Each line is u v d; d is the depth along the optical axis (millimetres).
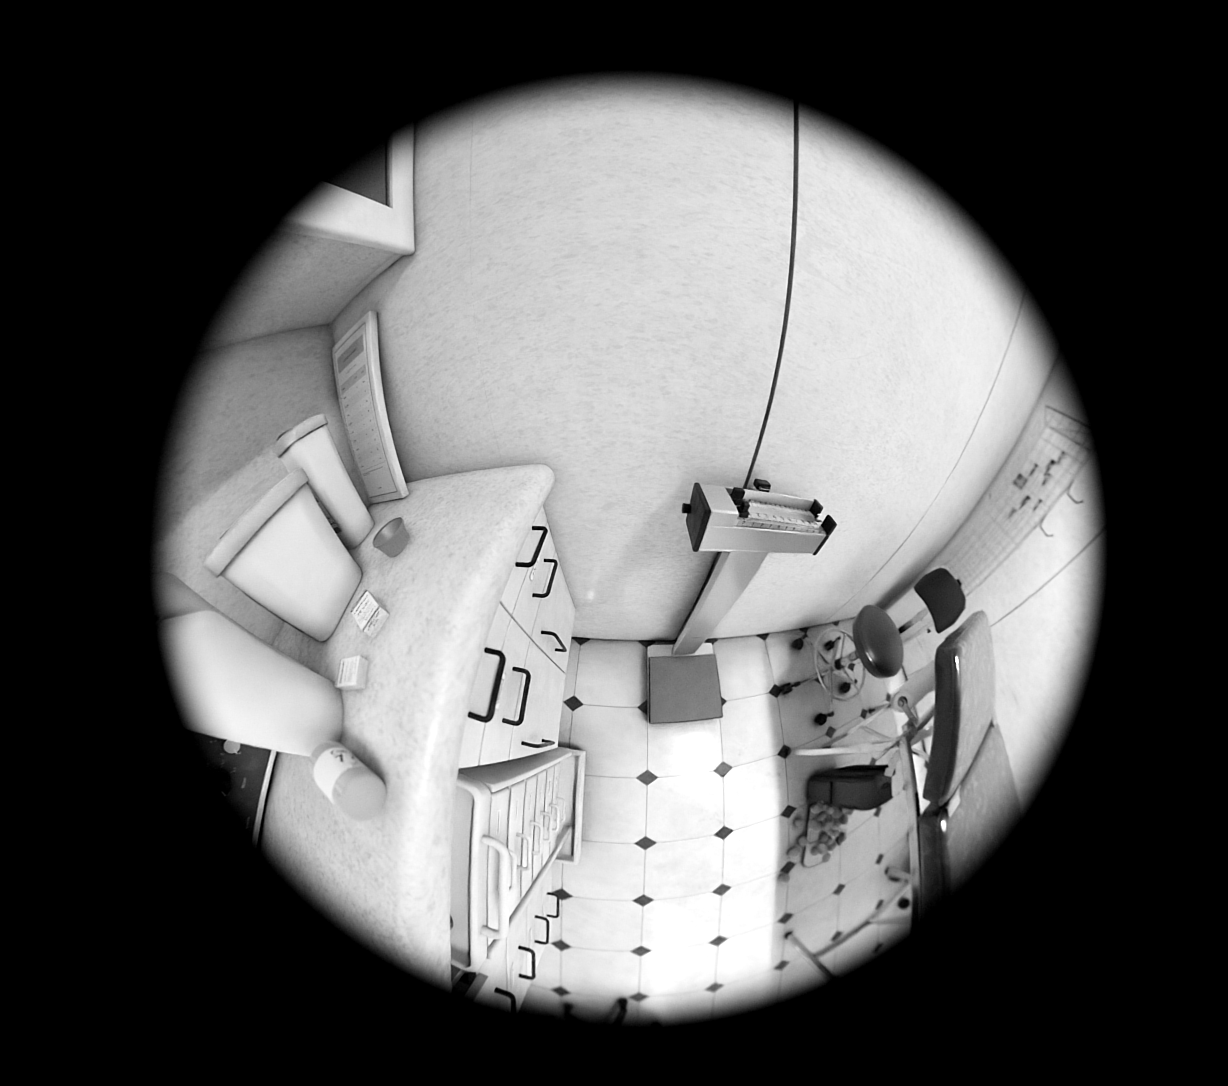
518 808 192
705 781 576
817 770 482
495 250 102
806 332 185
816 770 484
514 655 338
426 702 118
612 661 993
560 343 249
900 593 857
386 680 116
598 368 285
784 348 220
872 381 197
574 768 571
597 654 1015
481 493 341
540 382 296
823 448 340
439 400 286
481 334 214
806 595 772
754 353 241
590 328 234
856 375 205
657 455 400
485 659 251
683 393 311
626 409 338
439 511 308
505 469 403
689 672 874
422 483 397
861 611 593
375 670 118
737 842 326
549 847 219
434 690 129
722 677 921
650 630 966
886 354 141
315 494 132
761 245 91
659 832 416
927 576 365
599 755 679
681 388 305
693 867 265
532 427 357
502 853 78
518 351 250
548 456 402
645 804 518
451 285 126
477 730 194
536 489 363
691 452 391
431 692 126
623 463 415
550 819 243
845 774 322
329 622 118
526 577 408
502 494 335
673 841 378
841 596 805
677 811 486
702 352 256
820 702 736
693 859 297
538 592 468
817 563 617
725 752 662
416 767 73
